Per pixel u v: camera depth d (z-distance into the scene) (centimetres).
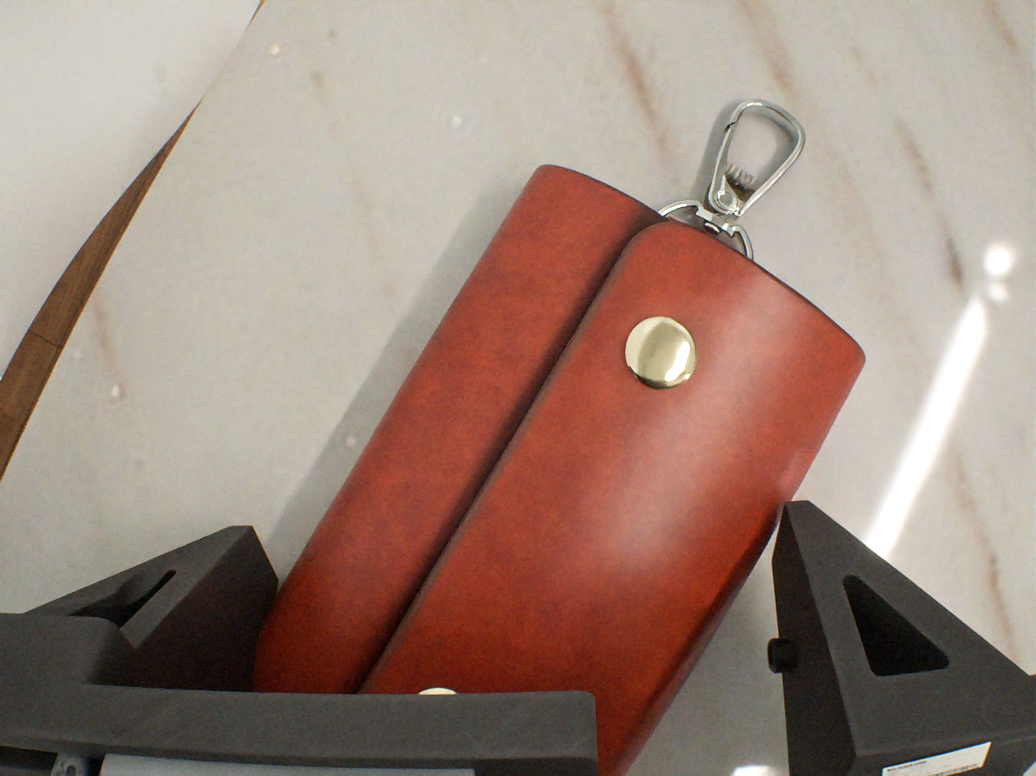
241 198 15.2
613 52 15.4
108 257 87.8
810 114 15.3
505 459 12.1
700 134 15.3
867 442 14.9
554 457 12.1
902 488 14.8
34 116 11.6
